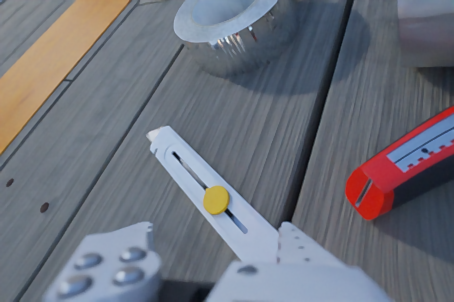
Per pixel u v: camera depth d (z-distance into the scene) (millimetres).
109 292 54
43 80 512
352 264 156
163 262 204
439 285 143
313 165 201
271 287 57
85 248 76
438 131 155
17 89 543
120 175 278
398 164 153
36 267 255
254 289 57
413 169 148
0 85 603
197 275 188
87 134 349
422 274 146
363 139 197
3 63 706
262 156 223
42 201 307
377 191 152
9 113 489
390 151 159
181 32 300
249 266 67
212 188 207
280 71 271
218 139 253
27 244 277
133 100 352
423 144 155
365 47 245
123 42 470
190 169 237
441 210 156
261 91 266
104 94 391
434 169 147
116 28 527
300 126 225
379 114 203
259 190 207
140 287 56
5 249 286
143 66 393
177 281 70
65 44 580
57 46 594
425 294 143
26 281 251
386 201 150
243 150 234
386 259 152
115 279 58
